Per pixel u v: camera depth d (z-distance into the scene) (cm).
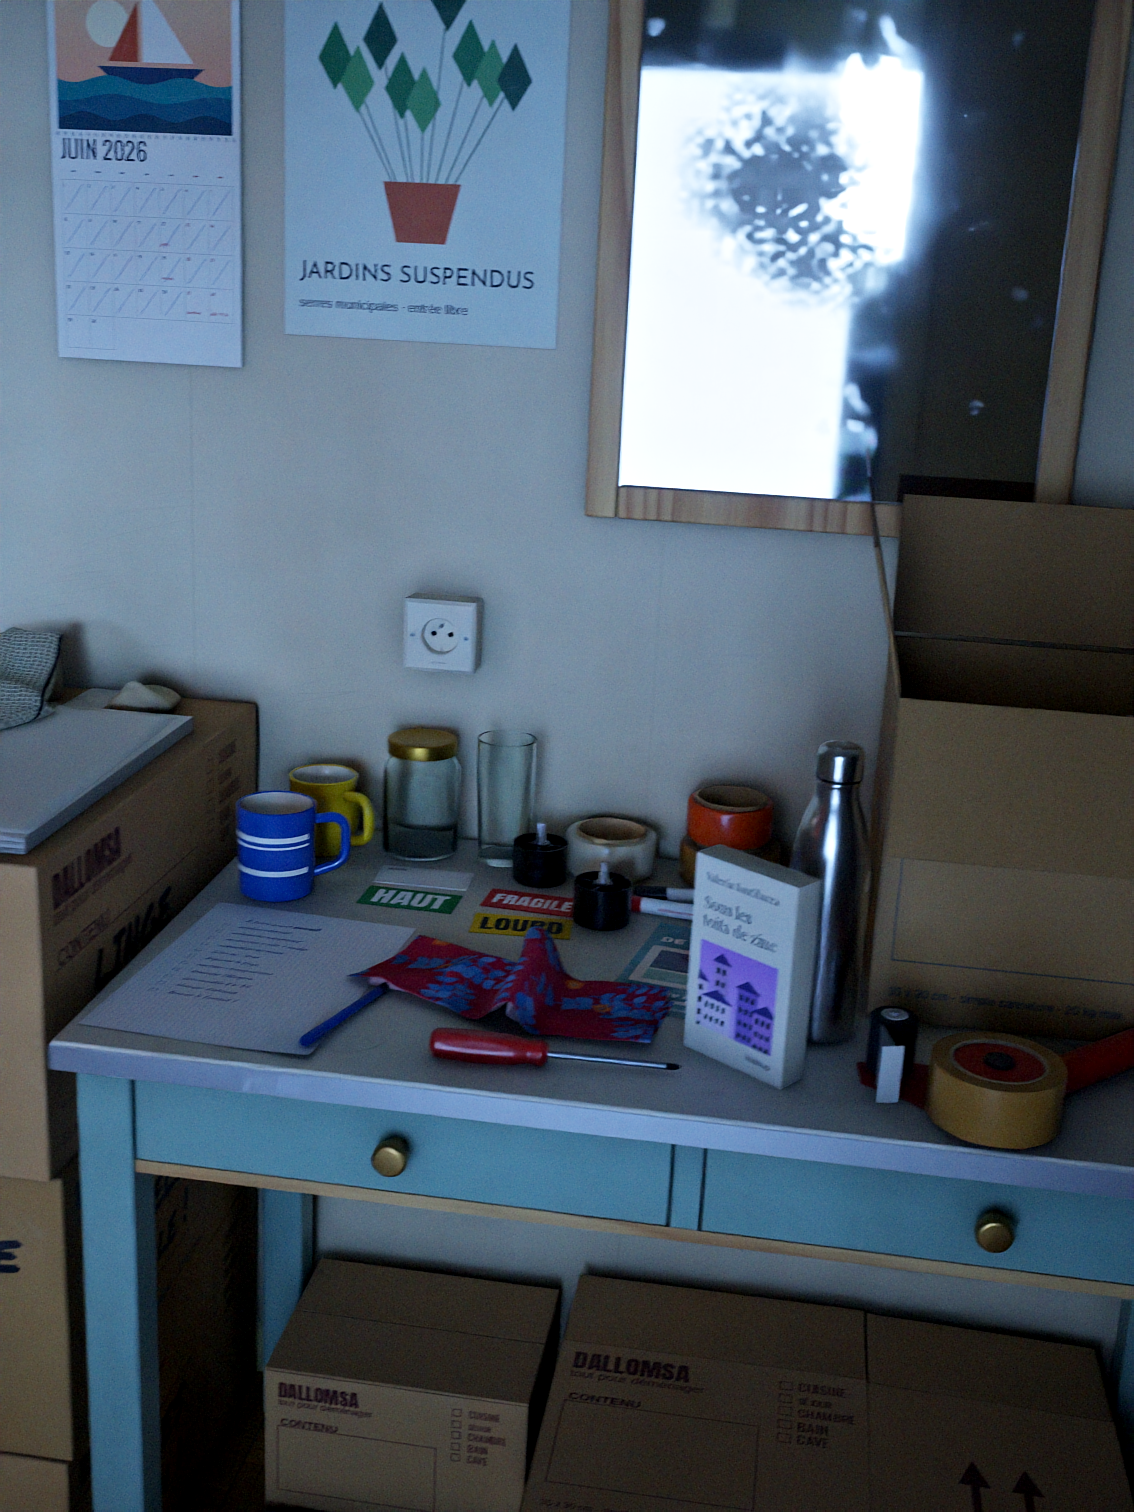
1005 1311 205.4
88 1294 154.7
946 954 153.9
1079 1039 154.1
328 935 169.0
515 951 167.5
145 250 185.9
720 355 178.8
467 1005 154.0
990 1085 133.3
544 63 174.7
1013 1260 139.7
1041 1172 134.1
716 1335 198.5
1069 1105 142.2
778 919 139.5
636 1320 200.5
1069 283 170.6
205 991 155.5
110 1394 157.4
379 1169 143.3
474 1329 201.6
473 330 183.3
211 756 184.0
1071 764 145.5
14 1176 153.8
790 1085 143.4
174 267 185.9
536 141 176.9
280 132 180.8
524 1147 143.9
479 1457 192.1
